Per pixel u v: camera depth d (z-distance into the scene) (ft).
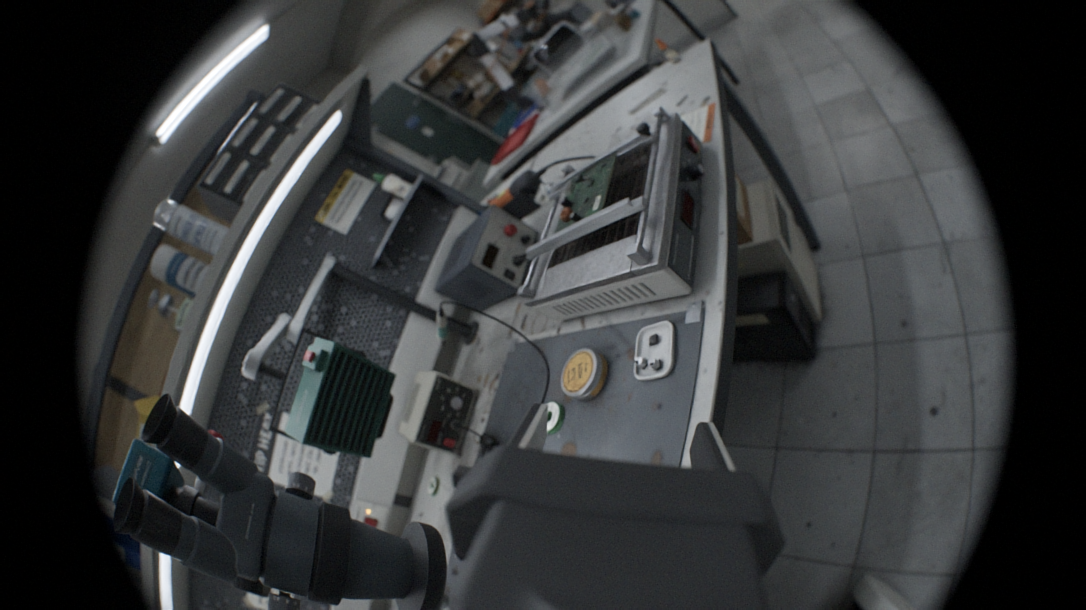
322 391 1.332
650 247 1.103
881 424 2.092
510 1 12.913
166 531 0.357
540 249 1.551
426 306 2.508
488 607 0.225
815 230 3.160
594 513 0.323
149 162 3.368
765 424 3.061
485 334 2.517
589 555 0.276
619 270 1.190
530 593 0.237
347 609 1.932
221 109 4.960
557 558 0.273
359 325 2.305
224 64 3.701
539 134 3.563
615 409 1.278
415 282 2.570
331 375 1.358
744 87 4.744
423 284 2.574
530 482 0.352
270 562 0.584
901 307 2.164
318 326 2.128
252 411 1.806
